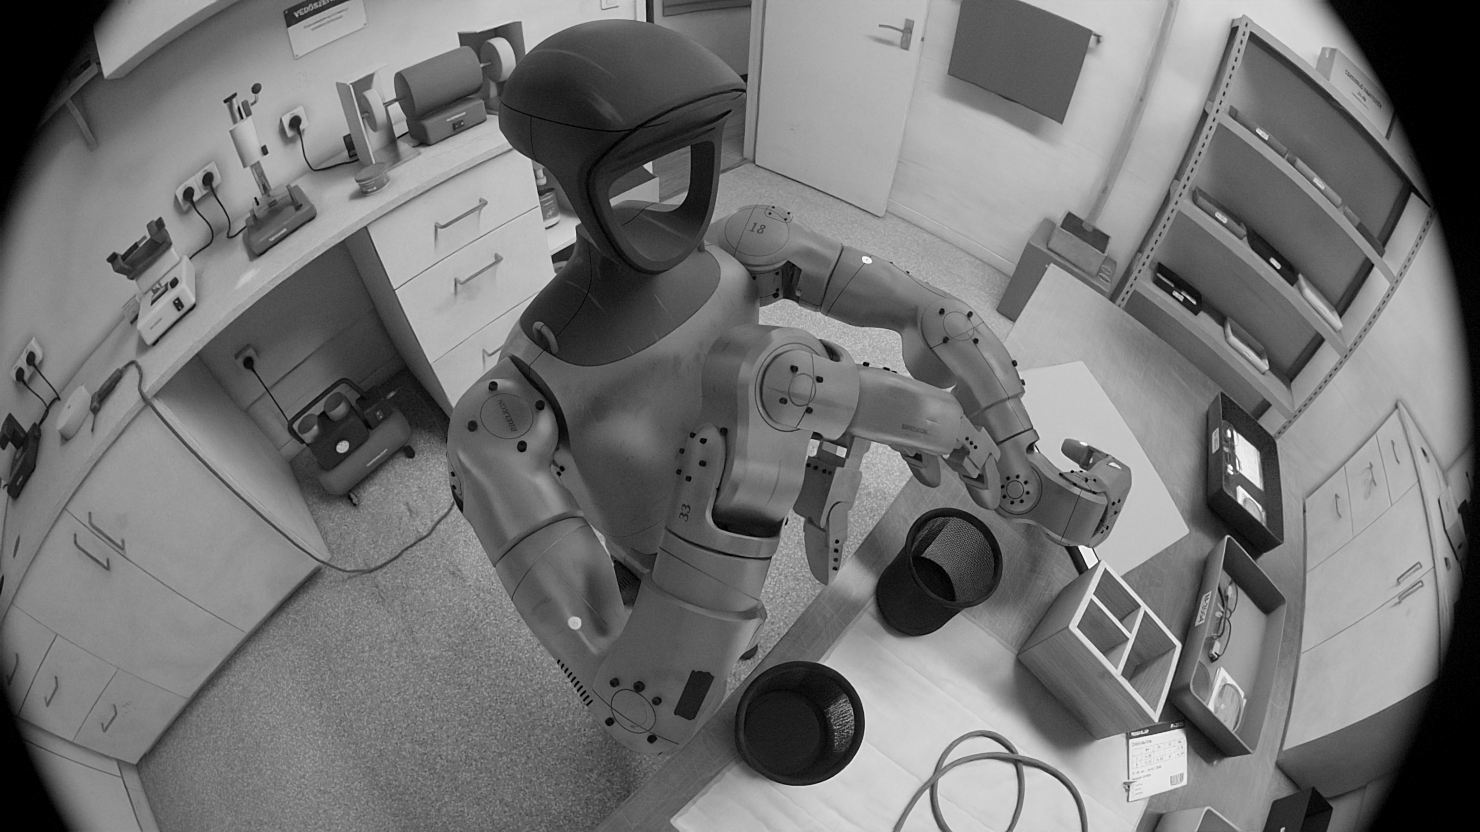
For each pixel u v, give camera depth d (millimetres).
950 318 398
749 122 2663
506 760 1107
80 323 625
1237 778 314
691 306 367
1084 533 340
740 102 242
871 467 1638
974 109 1860
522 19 1303
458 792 1041
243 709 1045
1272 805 786
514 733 1150
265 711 1061
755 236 415
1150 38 1060
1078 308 758
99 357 683
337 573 1355
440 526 1474
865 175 2394
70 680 481
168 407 697
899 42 1763
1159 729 371
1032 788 361
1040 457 379
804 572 1436
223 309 729
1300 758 772
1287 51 518
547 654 1279
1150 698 336
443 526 1475
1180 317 1487
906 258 2311
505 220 1210
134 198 637
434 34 1122
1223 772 324
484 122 1144
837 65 2039
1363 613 745
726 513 251
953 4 1548
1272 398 1279
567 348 334
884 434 278
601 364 337
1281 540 453
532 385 339
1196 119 1138
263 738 1010
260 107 840
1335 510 1168
